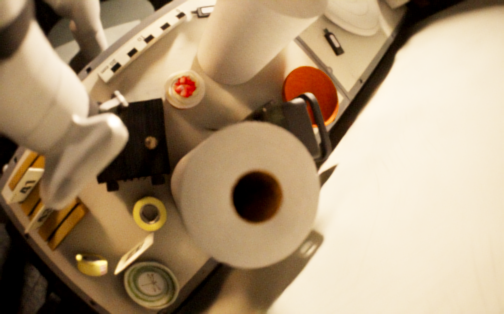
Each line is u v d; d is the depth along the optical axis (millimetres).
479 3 353
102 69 351
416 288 163
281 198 214
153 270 370
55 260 310
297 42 504
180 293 390
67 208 310
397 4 635
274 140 214
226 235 195
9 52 58
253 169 206
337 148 522
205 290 456
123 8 701
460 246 152
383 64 682
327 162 510
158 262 383
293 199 217
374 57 592
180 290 390
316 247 332
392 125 407
